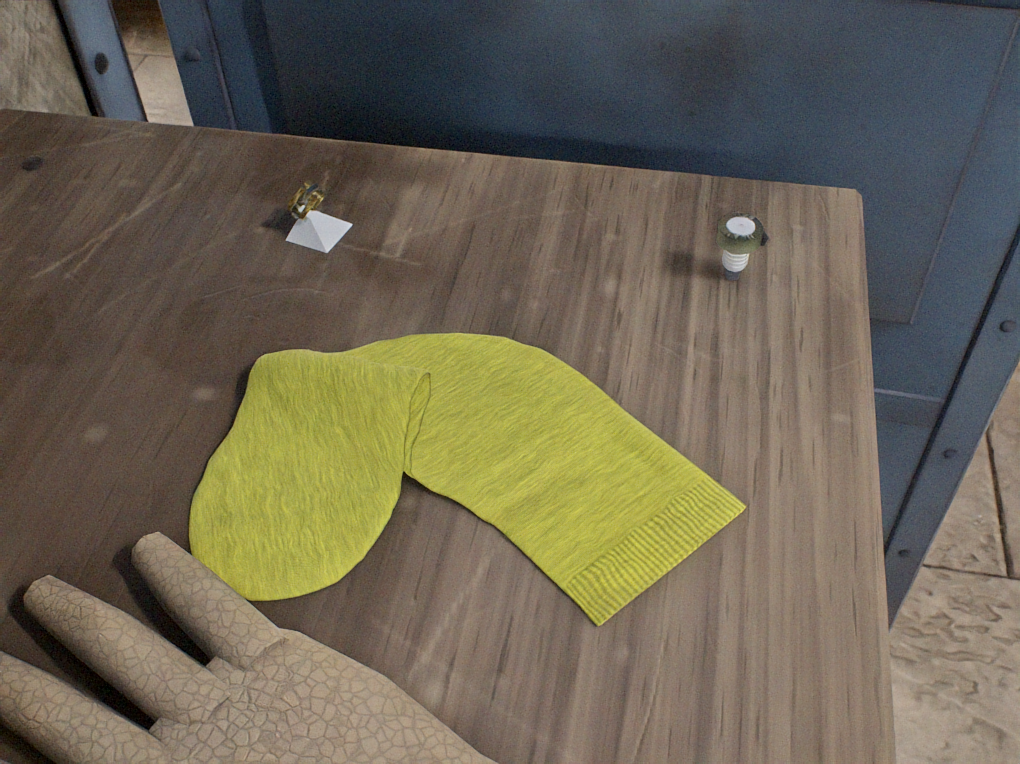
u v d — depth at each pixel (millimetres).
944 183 605
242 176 546
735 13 563
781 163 622
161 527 393
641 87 608
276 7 630
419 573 376
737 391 434
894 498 817
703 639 356
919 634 1326
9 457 418
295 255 501
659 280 483
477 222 515
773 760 326
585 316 467
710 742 331
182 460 415
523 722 337
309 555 380
